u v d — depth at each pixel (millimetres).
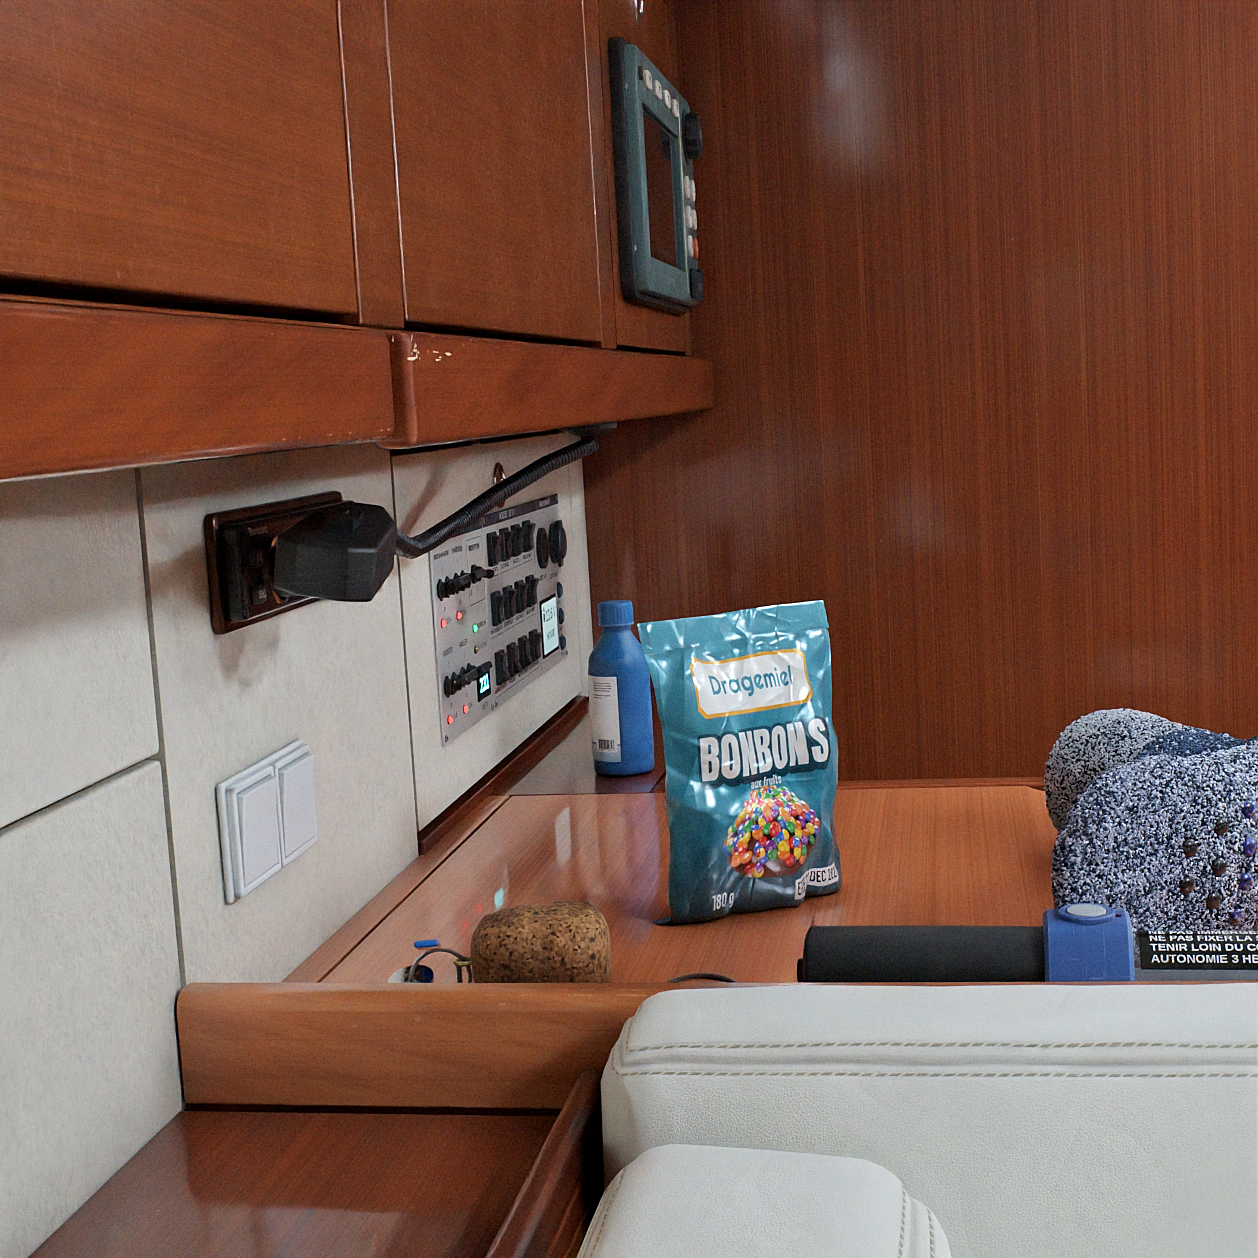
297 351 644
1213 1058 668
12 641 694
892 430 1758
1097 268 1707
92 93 521
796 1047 696
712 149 1751
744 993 742
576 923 878
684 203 1608
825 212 1741
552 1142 710
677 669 1000
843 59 1719
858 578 1782
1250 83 1663
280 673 973
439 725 1273
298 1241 685
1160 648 1743
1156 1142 666
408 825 1192
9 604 693
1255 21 1655
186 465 861
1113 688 1756
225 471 908
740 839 1010
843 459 1769
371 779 1120
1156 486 1724
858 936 827
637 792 1366
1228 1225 665
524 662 1508
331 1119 803
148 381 522
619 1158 709
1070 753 1094
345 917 1063
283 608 966
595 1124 756
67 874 731
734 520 1794
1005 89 1699
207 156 603
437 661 1268
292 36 688
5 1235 672
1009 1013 698
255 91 648
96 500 768
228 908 892
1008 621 1764
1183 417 1712
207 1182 743
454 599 1315
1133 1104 666
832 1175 584
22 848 696
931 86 1710
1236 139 1671
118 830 777
